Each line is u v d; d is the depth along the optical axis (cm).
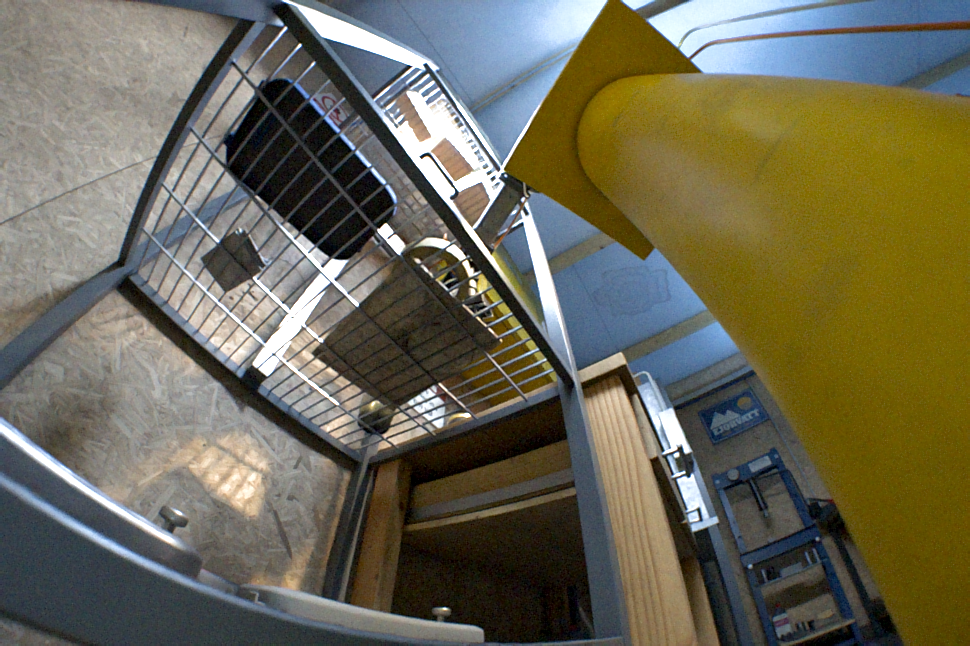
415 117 90.8
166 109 51.7
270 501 48.0
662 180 15.8
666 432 130.5
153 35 49.3
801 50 129.2
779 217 8.3
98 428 28.5
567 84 29.1
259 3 17.3
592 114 27.8
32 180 25.0
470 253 36.7
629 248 40.9
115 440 30.1
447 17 144.1
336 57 24.3
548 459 56.3
